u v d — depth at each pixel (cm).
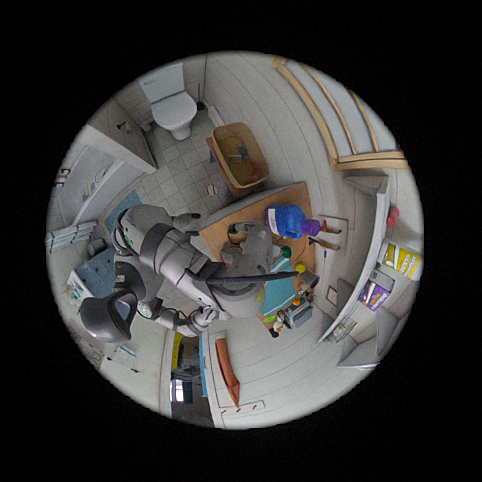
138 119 48.9
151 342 98.3
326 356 45.1
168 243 10.6
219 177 117.5
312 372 38.6
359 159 16.6
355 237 35.8
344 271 49.4
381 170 11.5
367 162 14.2
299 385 32.5
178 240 11.4
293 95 18.3
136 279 22.3
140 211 10.9
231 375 60.8
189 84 35.9
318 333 70.7
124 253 19.1
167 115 45.7
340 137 18.6
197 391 176.6
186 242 13.0
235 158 68.0
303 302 86.2
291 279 73.0
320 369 37.1
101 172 58.2
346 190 31.2
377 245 11.7
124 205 93.2
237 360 79.8
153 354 83.9
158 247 9.9
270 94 25.2
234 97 42.3
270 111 35.7
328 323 70.2
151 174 94.0
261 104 35.2
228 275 10.9
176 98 38.8
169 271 10.5
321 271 73.9
